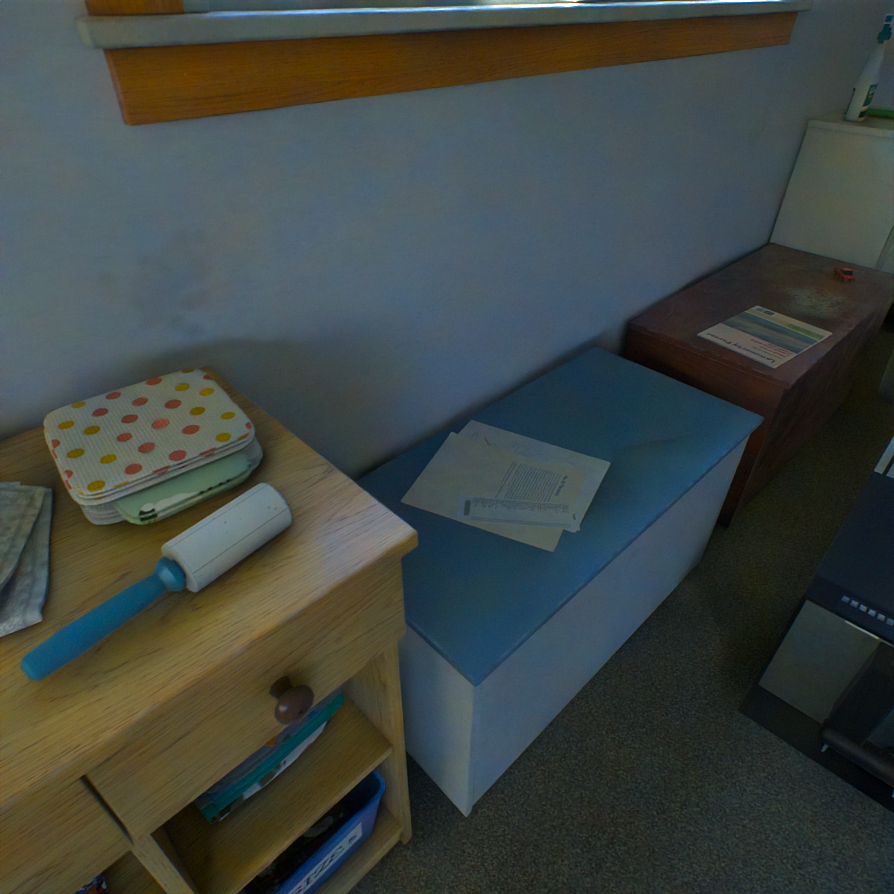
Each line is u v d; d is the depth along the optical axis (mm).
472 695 840
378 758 827
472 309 1183
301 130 781
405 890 1001
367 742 844
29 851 428
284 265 851
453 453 1165
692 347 1505
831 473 1864
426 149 934
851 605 996
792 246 2092
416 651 921
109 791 457
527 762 1167
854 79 2054
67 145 617
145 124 656
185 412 648
